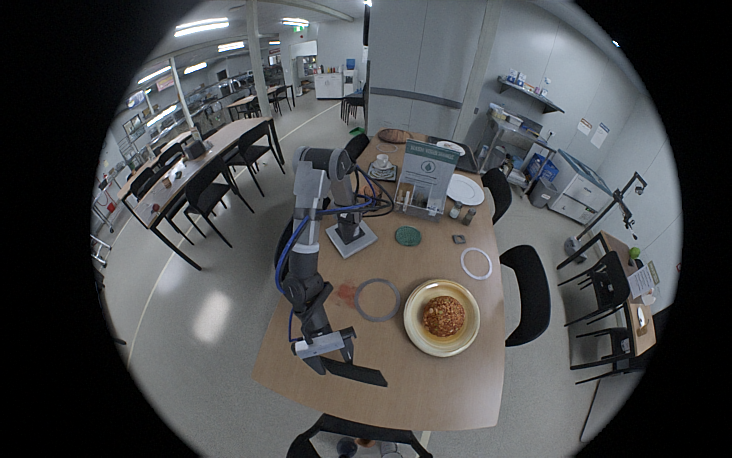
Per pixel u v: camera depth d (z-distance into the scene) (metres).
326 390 0.366
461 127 1.887
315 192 0.288
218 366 0.729
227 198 1.764
